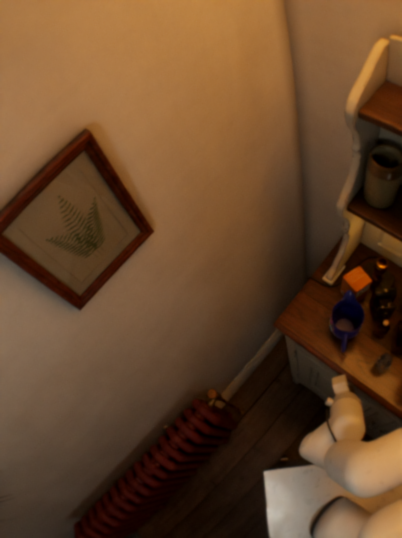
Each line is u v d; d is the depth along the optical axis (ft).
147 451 5.164
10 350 2.159
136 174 2.219
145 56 1.765
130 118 1.944
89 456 3.823
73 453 3.505
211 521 5.644
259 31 2.244
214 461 6.172
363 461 1.470
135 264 2.686
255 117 2.777
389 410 3.061
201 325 4.096
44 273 2.002
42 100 1.500
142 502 4.348
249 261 4.127
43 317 2.251
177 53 1.900
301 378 5.611
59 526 4.375
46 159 1.697
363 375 3.253
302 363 4.591
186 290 3.438
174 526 5.727
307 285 3.839
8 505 3.061
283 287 5.551
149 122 2.060
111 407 3.579
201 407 4.613
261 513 5.526
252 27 2.176
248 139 2.873
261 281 4.729
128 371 3.443
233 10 1.975
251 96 2.595
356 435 2.151
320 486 2.827
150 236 2.644
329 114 2.907
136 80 1.820
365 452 1.508
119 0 1.453
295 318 3.696
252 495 5.720
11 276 1.899
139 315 3.079
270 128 3.014
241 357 5.907
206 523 5.644
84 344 2.721
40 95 1.478
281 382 6.567
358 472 1.447
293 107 3.094
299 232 4.825
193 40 1.919
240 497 5.751
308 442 2.306
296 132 3.372
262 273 4.608
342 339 3.341
